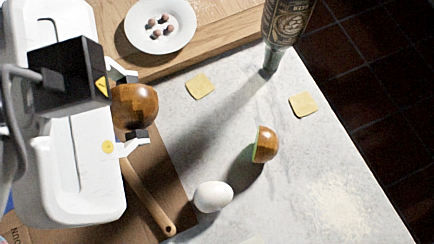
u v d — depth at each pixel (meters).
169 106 0.557
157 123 0.546
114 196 0.285
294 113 0.554
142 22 0.577
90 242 0.477
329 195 0.506
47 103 0.207
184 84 0.571
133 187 0.496
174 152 0.529
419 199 1.359
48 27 0.279
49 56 0.209
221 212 0.497
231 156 0.527
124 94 0.329
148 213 0.492
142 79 0.553
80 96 0.203
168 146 0.532
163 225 0.477
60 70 0.207
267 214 0.496
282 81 0.575
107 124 0.296
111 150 0.293
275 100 0.562
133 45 0.570
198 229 0.488
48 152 0.242
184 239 0.483
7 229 0.482
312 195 0.507
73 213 0.250
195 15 0.573
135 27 0.569
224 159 0.526
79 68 0.204
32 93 0.210
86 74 0.203
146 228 0.484
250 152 0.530
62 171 0.260
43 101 0.208
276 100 0.562
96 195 0.273
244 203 0.502
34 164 0.239
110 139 0.295
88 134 0.281
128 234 0.481
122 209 0.288
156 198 0.499
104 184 0.281
